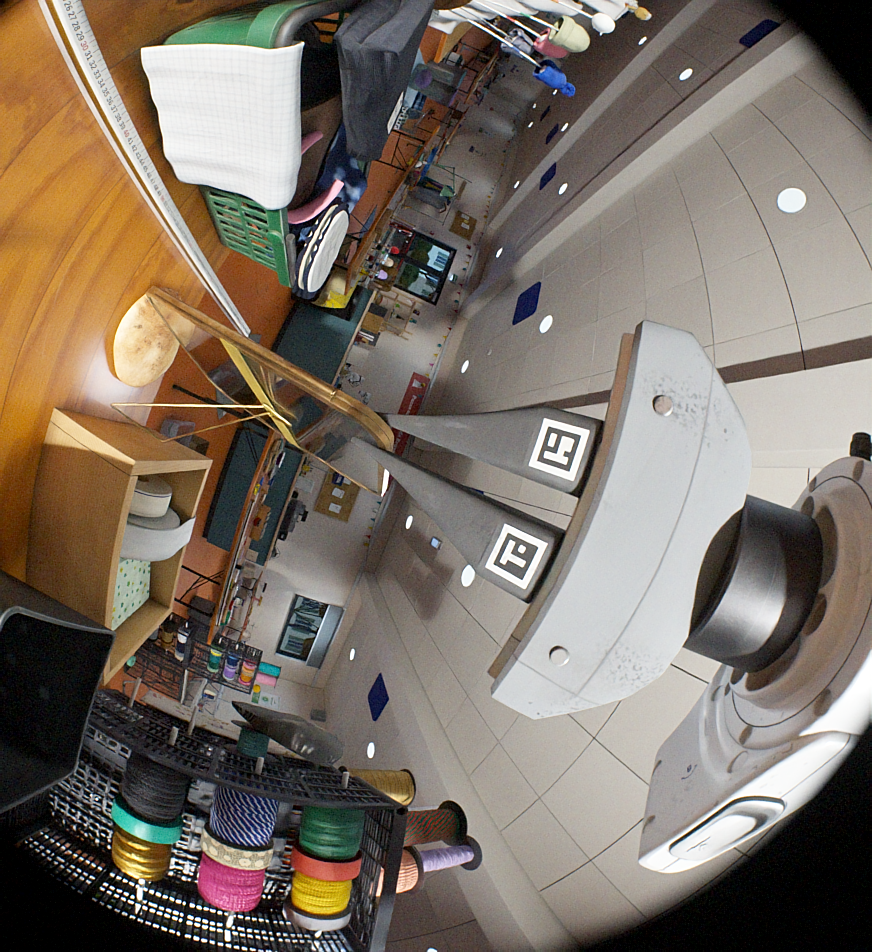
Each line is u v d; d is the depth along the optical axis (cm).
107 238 19.3
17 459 15.5
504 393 381.0
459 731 168.9
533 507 245.3
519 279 454.0
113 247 20.8
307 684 524.9
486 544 9.7
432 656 269.6
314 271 43.8
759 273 78.2
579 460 8.3
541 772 88.2
